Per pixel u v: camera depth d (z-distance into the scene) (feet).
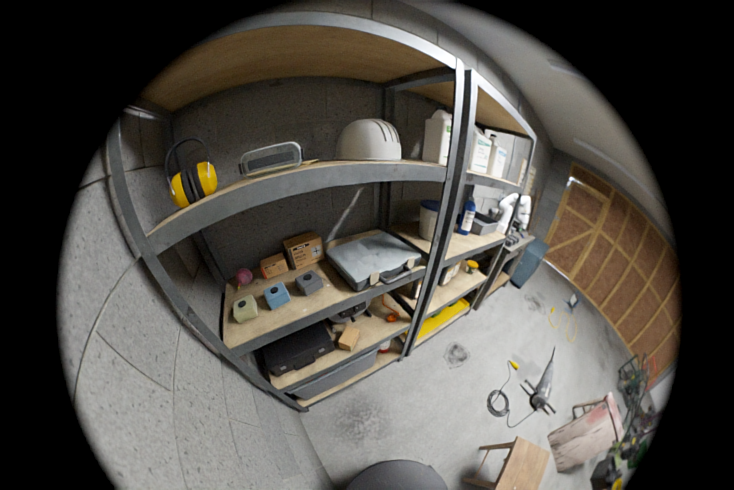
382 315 3.644
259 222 2.188
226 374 1.621
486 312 6.048
